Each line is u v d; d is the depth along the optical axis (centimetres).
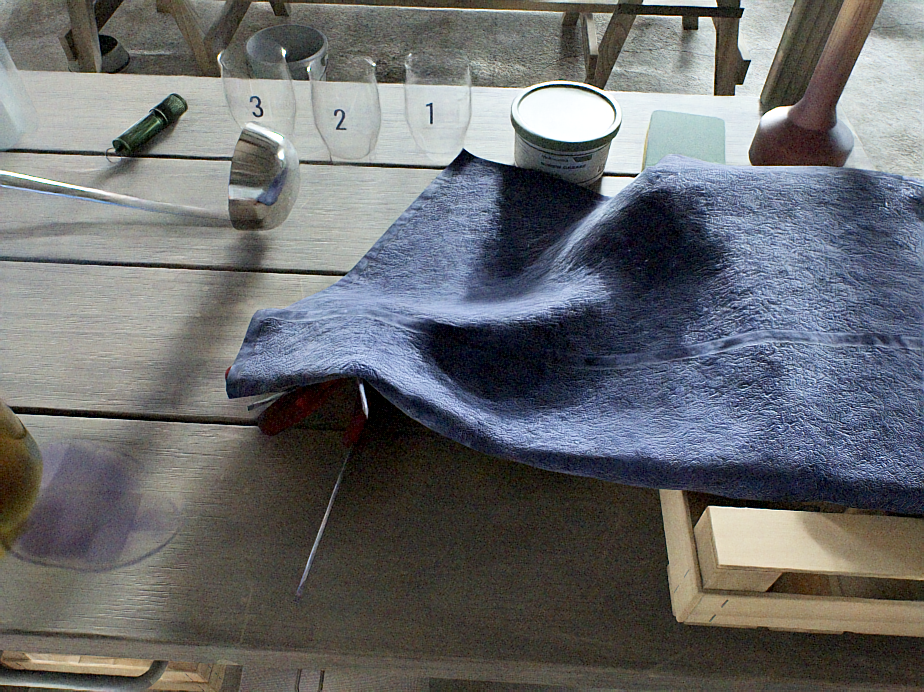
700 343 41.5
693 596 34.2
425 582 39.1
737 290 43.0
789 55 65.6
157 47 225.7
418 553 40.1
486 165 62.4
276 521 41.3
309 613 37.9
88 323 51.0
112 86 71.3
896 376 37.8
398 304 46.1
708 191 48.3
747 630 37.5
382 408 46.4
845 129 59.9
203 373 48.2
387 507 41.9
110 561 39.7
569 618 37.9
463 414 39.7
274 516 41.5
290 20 237.7
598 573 39.4
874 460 34.4
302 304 48.7
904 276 43.3
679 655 36.7
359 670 38.7
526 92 61.3
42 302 52.3
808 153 58.6
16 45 226.0
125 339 50.1
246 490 42.6
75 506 41.8
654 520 41.5
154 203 58.5
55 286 53.4
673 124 61.9
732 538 32.7
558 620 37.8
